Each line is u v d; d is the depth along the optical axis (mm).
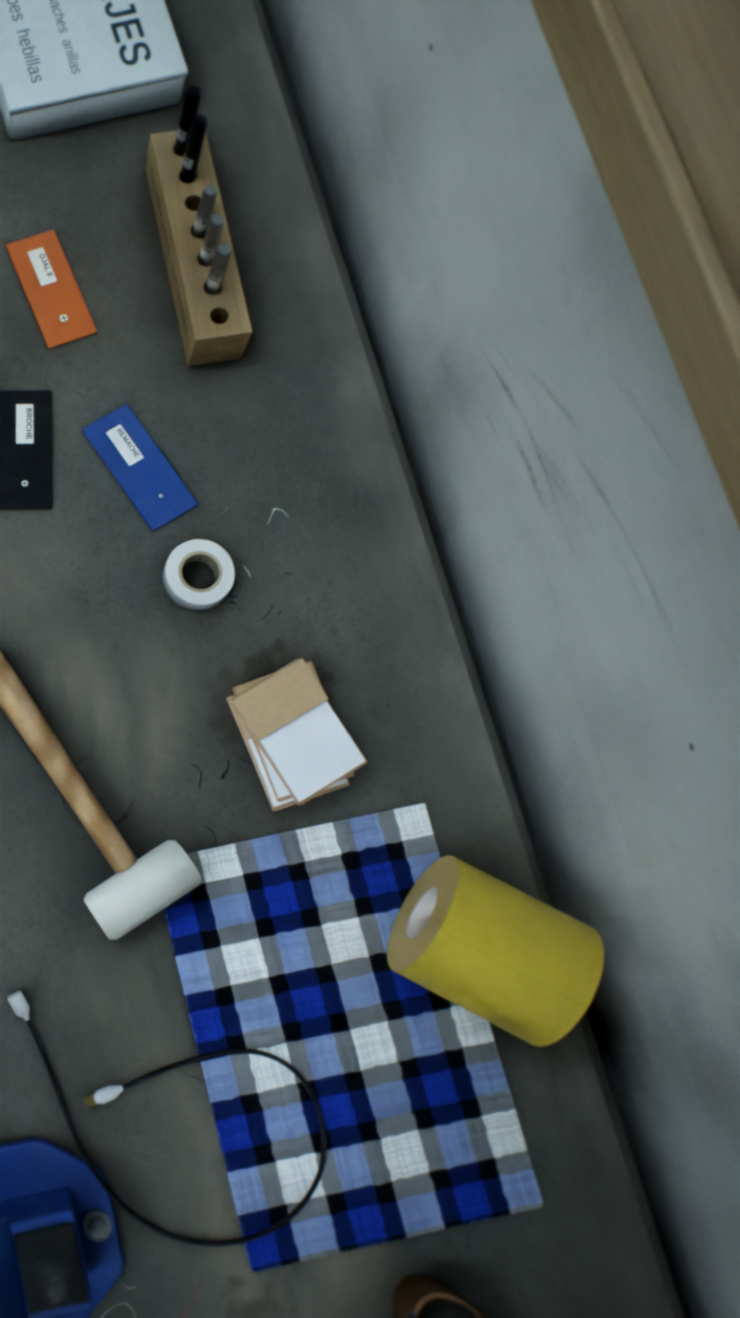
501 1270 802
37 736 872
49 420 967
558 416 751
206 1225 814
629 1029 825
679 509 648
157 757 897
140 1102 835
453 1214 809
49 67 1007
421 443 967
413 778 888
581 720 802
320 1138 822
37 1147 816
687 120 384
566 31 400
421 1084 830
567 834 856
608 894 815
